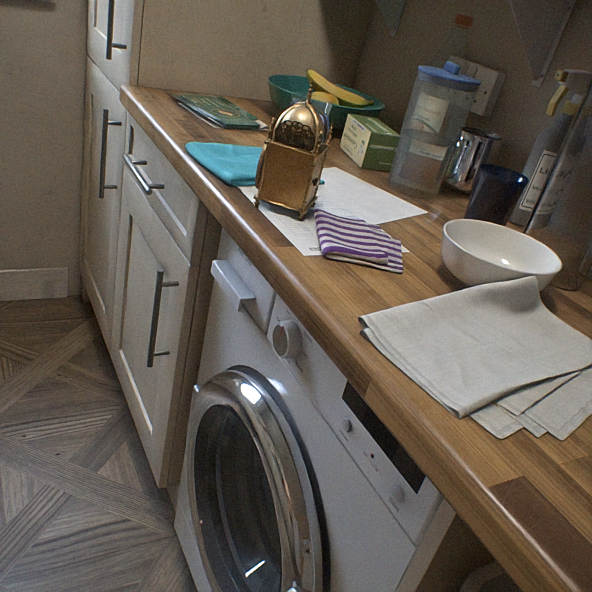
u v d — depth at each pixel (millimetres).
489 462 458
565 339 641
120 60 1332
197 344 1116
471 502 438
